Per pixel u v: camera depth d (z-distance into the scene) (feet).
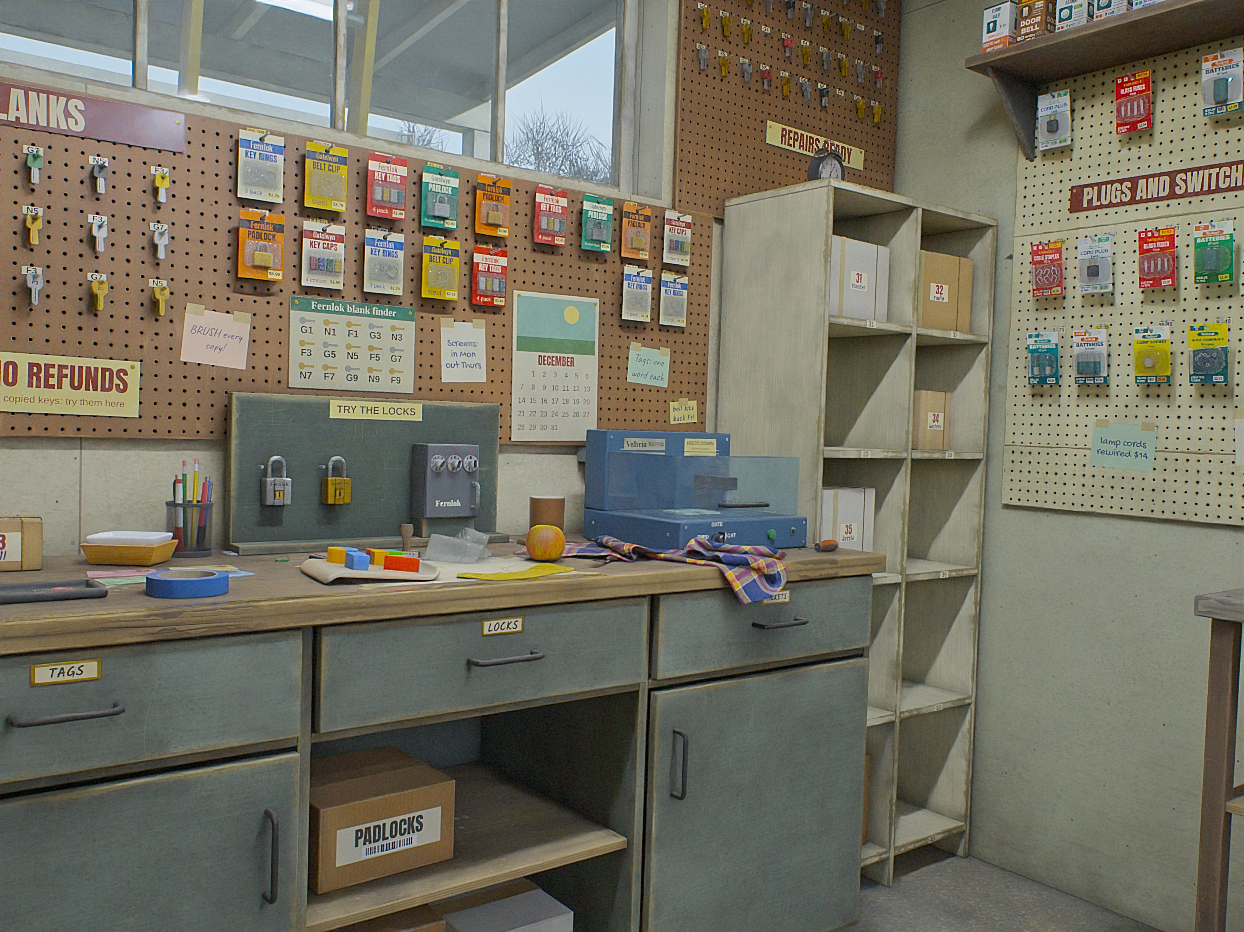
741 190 9.224
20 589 4.870
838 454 8.394
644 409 8.683
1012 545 9.485
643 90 8.963
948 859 9.712
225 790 4.805
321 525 6.858
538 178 8.025
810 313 8.322
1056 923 8.505
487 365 7.760
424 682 5.396
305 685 5.087
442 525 7.193
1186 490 8.247
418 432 7.248
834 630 7.313
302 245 6.874
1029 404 9.302
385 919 5.916
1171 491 8.337
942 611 9.936
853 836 7.549
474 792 7.151
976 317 9.660
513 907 6.612
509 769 7.521
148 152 6.279
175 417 6.446
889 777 9.057
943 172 10.072
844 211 9.122
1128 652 8.654
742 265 8.924
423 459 7.095
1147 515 8.484
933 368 10.025
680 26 8.740
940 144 10.100
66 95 5.991
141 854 4.597
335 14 7.459
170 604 4.723
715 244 9.158
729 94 9.083
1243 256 7.927
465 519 7.299
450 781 6.032
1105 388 8.761
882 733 9.117
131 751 4.551
